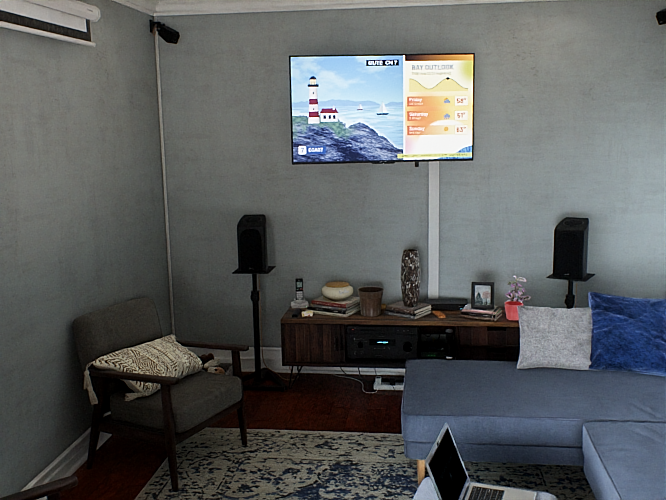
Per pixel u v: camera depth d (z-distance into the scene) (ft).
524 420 10.564
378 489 11.142
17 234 10.468
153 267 15.665
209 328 16.673
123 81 14.091
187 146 16.010
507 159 15.214
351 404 14.572
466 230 15.570
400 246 15.805
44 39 11.186
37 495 7.614
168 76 15.798
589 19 14.554
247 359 16.625
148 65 15.347
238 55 15.534
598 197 15.118
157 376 11.072
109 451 12.672
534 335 12.494
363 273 16.008
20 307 10.551
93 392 11.345
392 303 15.212
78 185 12.290
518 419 10.581
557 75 14.809
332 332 14.794
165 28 15.222
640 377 11.990
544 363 12.398
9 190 10.264
